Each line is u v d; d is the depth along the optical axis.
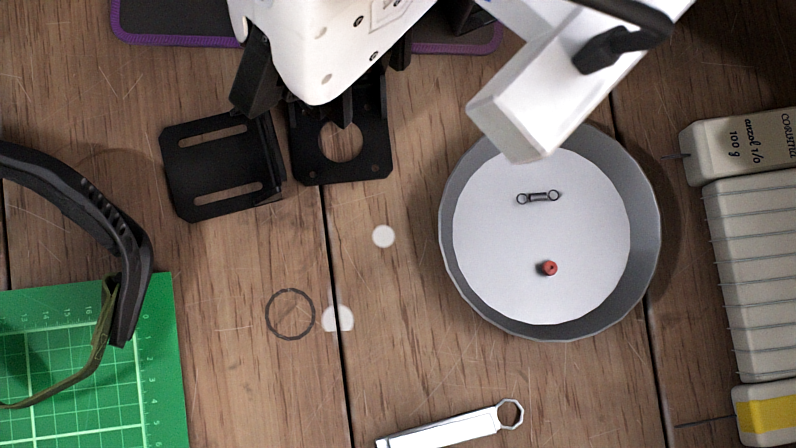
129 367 0.528
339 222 0.551
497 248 0.552
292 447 0.533
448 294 0.550
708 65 0.579
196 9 0.555
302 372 0.539
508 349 0.549
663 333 0.556
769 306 0.538
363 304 0.546
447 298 0.550
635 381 0.552
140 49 0.555
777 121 0.550
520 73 0.327
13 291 0.529
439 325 0.548
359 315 0.545
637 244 0.553
